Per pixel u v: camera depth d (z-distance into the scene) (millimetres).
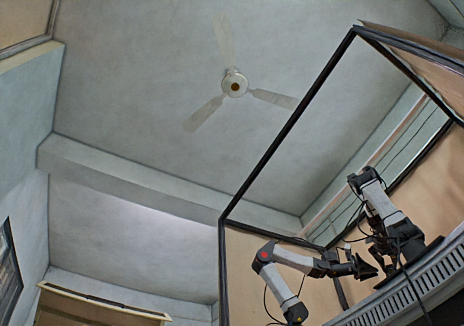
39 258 3503
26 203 2512
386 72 2449
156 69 2358
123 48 2217
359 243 1648
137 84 2430
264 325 1190
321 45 2289
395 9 2064
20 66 1549
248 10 2092
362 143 2963
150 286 4641
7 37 1995
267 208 3469
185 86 2475
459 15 1761
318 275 1019
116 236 3733
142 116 2633
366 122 2796
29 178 2421
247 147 2922
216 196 3174
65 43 2126
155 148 2868
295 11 2104
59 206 3334
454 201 1138
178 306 4860
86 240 3782
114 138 2763
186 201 2886
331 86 2535
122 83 2412
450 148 1252
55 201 3276
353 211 2766
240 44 2267
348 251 1060
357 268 966
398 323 439
